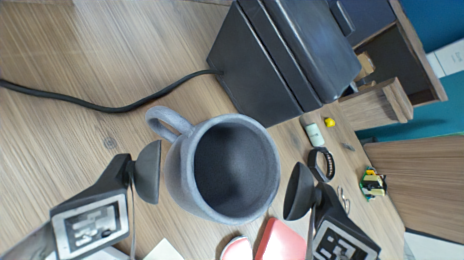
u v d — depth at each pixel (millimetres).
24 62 124
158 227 140
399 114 997
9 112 113
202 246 155
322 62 121
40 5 139
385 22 1052
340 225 59
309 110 140
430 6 1131
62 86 132
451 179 321
